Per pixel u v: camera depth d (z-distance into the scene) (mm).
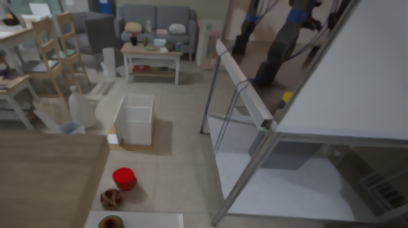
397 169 1410
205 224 1272
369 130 546
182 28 3327
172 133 2001
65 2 3206
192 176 1576
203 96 2660
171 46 2632
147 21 3374
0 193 106
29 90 1893
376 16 343
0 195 105
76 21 2887
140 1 3544
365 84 441
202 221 1287
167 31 3638
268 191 1189
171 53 2508
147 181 1520
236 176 1271
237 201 1127
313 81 443
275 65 689
